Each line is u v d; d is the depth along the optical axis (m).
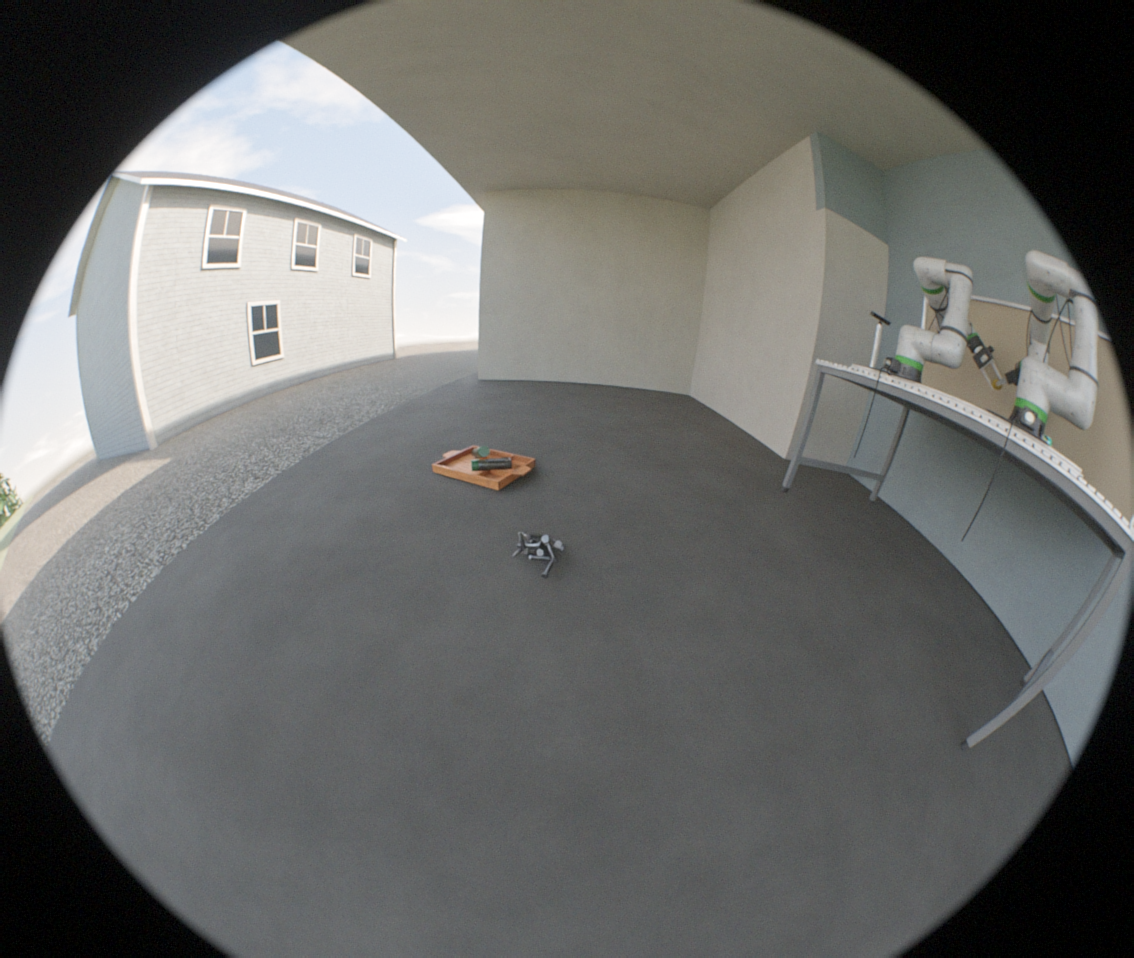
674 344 3.894
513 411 2.666
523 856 0.314
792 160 0.964
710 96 0.600
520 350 4.060
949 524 1.043
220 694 0.415
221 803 0.192
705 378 3.671
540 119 1.185
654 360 4.047
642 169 1.997
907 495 1.421
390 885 0.210
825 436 1.980
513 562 1.001
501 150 1.698
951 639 0.592
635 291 3.522
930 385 0.994
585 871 0.291
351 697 0.542
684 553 1.084
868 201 0.795
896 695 0.496
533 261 3.343
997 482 0.664
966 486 0.906
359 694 0.554
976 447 0.804
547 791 0.433
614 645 0.748
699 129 1.065
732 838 0.316
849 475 2.058
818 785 0.365
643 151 1.620
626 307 3.659
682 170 1.855
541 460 1.728
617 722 0.568
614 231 3.046
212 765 0.255
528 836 0.350
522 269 3.409
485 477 1.392
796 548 1.131
